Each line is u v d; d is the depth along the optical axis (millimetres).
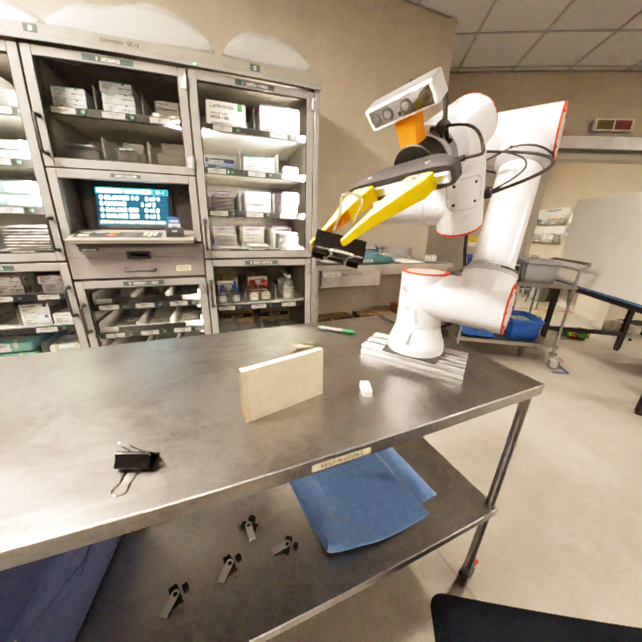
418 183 265
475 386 643
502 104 3101
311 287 1835
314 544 702
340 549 664
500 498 1289
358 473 912
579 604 899
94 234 1347
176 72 1251
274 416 522
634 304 2005
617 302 2177
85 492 357
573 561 1028
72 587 506
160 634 526
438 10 2191
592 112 2972
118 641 512
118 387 594
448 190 419
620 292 2128
